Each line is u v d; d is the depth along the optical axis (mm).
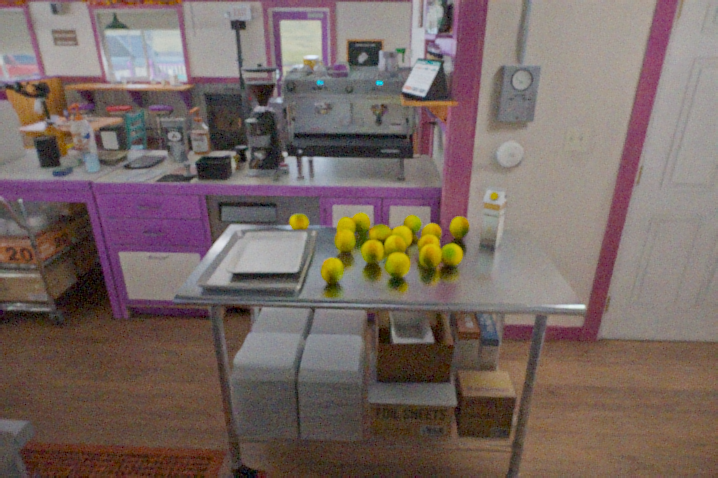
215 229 2736
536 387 2414
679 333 2750
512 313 1402
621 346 2734
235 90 7187
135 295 2897
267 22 7077
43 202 2979
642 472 1947
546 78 2226
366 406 2288
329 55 7238
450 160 2386
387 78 2454
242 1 6978
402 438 2107
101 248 2801
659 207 2453
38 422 2188
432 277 1553
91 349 2695
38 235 2835
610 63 2188
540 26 2140
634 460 2002
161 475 1923
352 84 2439
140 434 2124
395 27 7040
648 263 2578
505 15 2128
